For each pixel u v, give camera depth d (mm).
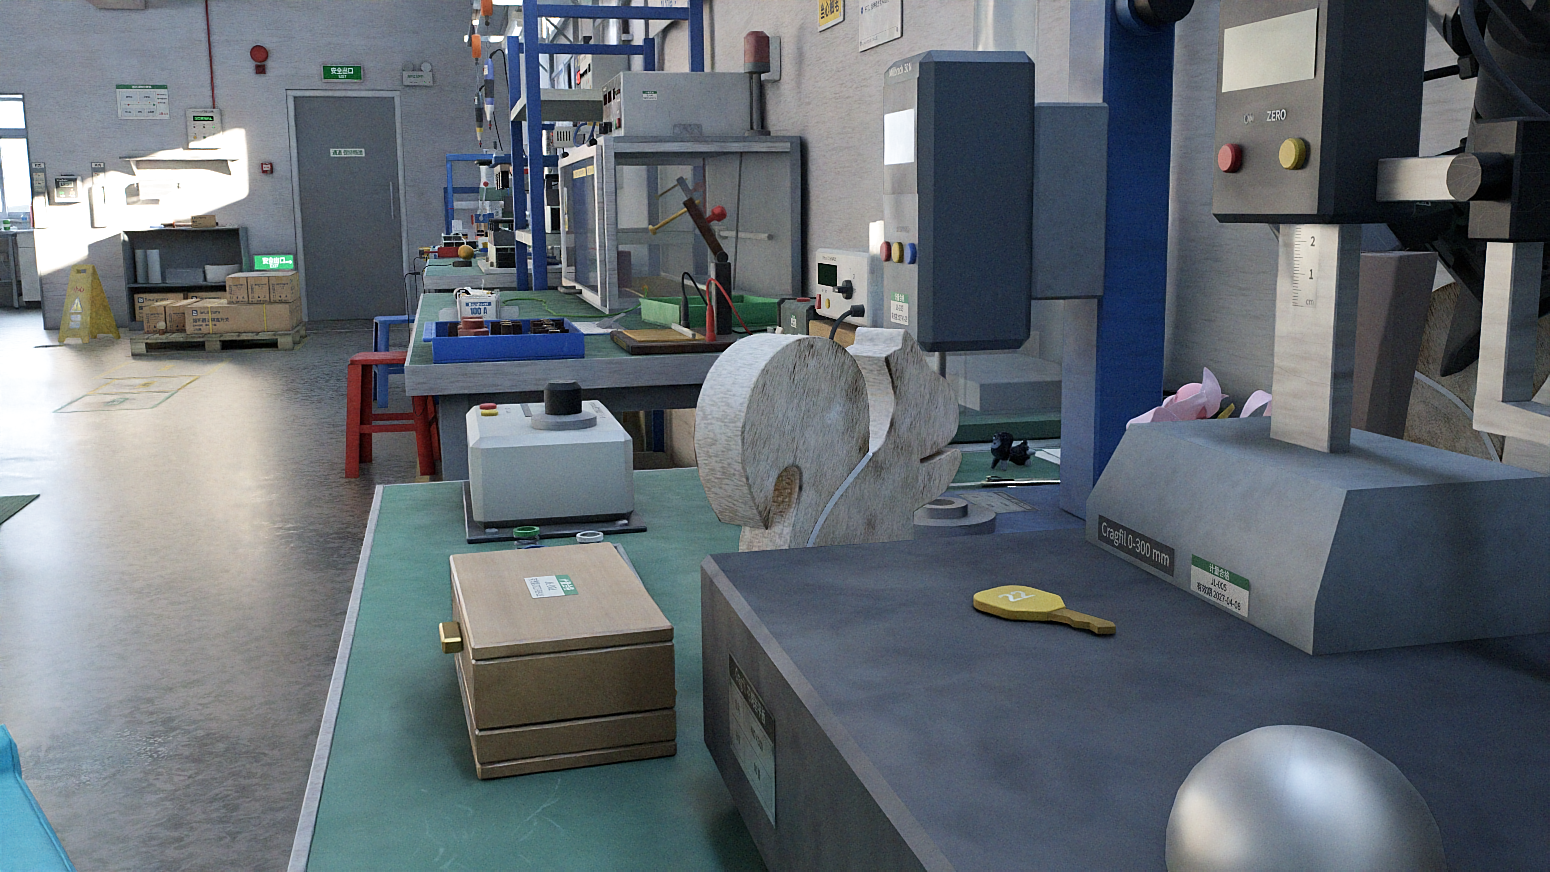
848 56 2326
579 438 842
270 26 12056
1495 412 341
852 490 546
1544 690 326
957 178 674
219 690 2869
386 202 12555
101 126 11862
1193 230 1286
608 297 2563
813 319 1933
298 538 4199
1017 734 303
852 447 544
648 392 1887
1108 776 280
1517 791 271
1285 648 359
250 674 2966
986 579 428
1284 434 429
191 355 9673
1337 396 406
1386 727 304
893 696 327
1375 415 614
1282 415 429
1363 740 297
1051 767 285
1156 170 710
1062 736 302
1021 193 683
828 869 316
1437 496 362
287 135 12221
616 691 488
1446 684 331
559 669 480
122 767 2473
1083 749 294
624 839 433
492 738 477
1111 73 696
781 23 2761
